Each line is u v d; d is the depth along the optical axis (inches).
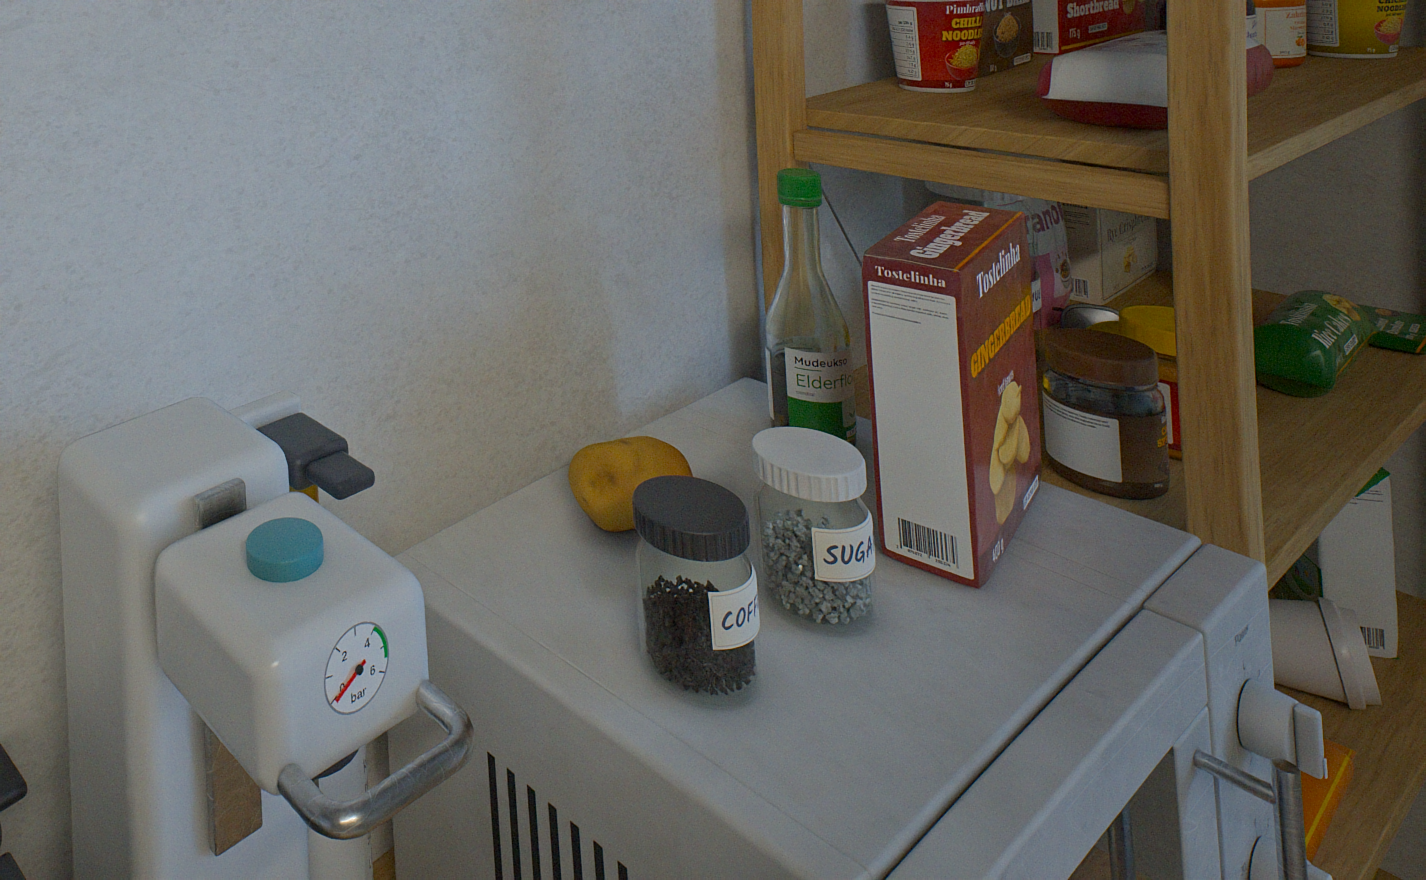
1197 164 33.51
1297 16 47.60
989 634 28.27
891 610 29.11
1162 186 34.38
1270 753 29.34
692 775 24.14
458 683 29.18
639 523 26.60
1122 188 35.12
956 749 24.80
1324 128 37.94
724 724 25.47
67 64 26.94
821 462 28.48
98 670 23.19
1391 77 45.11
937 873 22.07
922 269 29.75
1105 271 54.88
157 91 28.46
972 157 38.18
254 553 20.27
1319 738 29.07
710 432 38.10
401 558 31.69
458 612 29.33
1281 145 35.61
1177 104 33.70
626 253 40.38
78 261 27.29
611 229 39.84
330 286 32.11
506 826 28.28
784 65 42.64
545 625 28.73
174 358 29.02
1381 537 49.49
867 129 41.86
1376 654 49.97
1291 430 42.94
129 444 24.25
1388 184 54.82
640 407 40.97
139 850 22.30
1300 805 26.73
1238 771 27.53
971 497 29.67
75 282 27.26
